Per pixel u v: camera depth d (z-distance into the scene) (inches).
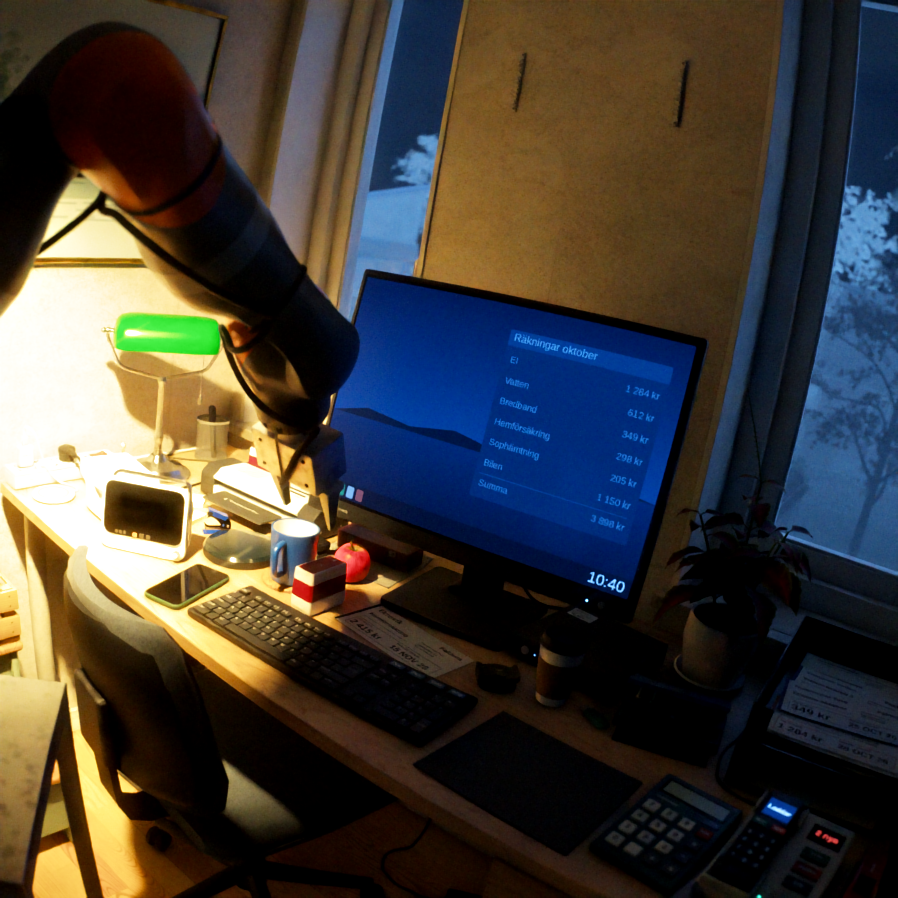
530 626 47.04
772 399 53.10
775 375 52.74
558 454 44.70
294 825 42.62
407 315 49.34
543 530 44.96
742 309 47.74
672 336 41.98
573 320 44.50
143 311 65.92
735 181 46.76
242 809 42.33
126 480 49.45
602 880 28.37
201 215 25.52
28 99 20.94
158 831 57.40
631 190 51.08
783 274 51.34
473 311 47.31
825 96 47.46
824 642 44.80
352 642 43.84
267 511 59.08
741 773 35.23
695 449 51.00
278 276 30.51
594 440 43.78
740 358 50.18
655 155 49.66
